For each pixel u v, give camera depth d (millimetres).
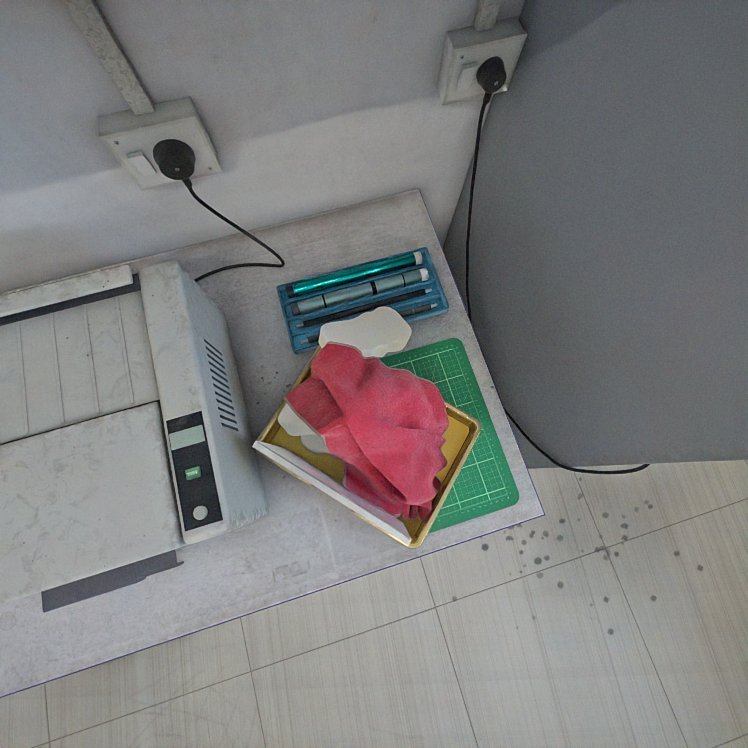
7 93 451
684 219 392
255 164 644
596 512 1388
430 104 635
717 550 1363
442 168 787
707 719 1239
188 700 1229
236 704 1228
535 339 738
